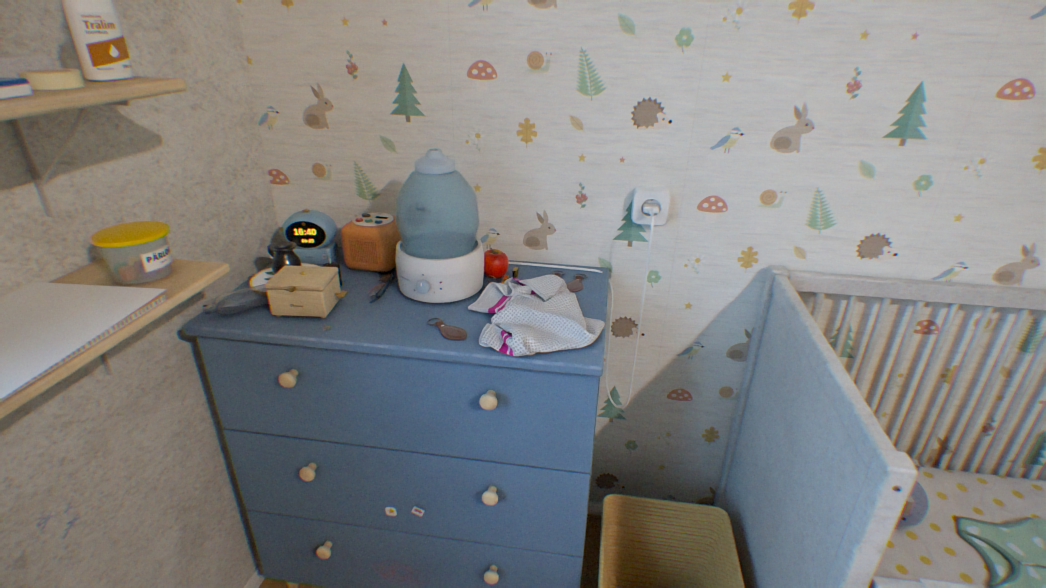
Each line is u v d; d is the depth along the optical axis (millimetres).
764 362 1290
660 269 1353
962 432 1385
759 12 1089
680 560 1406
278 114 1322
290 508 1279
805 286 1266
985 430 1415
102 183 940
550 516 1168
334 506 1253
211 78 1171
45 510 889
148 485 1095
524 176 1301
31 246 832
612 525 1395
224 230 1251
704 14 1104
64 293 804
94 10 719
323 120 1313
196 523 1241
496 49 1189
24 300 783
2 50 771
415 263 1124
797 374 1075
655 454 1603
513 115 1244
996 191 1167
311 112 1309
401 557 1297
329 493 1237
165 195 1076
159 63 1036
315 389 1109
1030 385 1344
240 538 1407
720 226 1285
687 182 1252
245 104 1286
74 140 885
